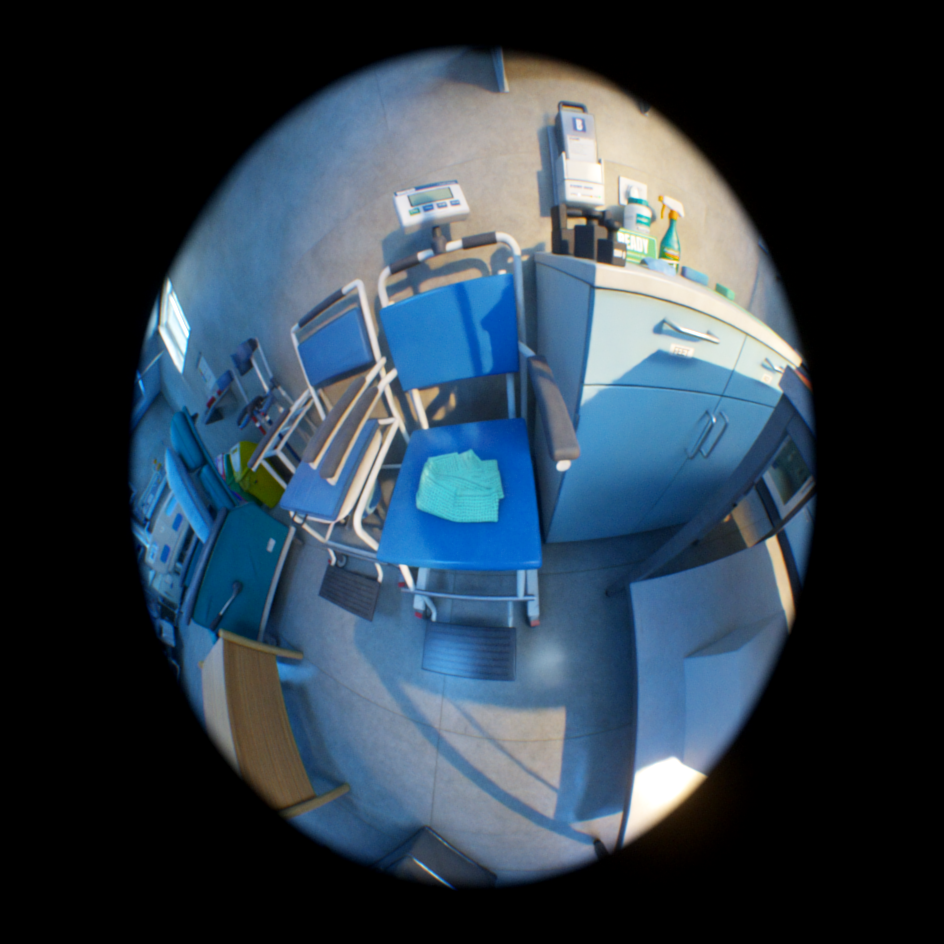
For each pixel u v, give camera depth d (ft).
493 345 1.668
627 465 1.442
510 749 1.409
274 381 2.347
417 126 0.722
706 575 1.290
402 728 1.672
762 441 0.320
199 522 1.364
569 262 0.856
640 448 1.294
